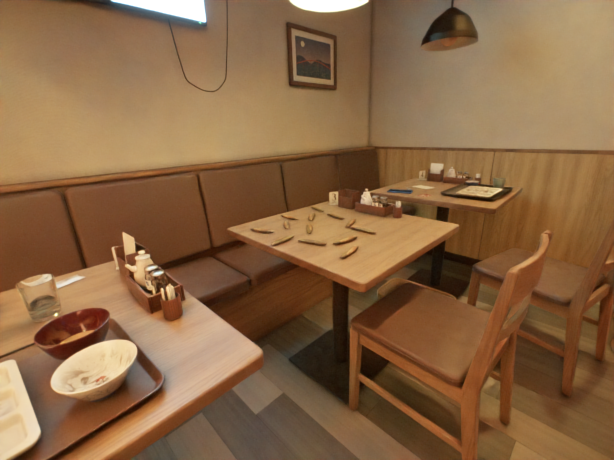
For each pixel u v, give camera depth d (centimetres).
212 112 175.5
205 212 171.8
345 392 131.7
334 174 243.5
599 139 178.4
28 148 123.7
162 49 150.9
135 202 144.0
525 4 187.2
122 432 43.1
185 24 156.1
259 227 132.7
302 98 221.5
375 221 135.8
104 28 133.3
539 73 190.3
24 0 114.8
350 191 162.0
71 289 84.1
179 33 155.0
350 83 255.5
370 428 117.5
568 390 127.4
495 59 204.6
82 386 48.8
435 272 213.4
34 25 118.0
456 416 121.2
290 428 118.5
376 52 263.2
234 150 190.5
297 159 217.9
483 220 234.5
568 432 113.5
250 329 164.0
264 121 202.1
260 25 186.2
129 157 150.1
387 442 112.1
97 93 136.1
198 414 125.7
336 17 229.4
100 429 43.2
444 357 92.5
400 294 127.9
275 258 169.9
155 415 45.5
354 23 244.6
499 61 203.3
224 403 130.4
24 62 118.1
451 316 111.6
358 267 91.6
